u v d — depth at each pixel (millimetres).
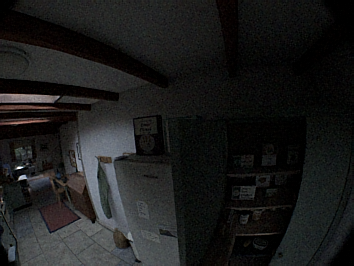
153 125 864
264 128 920
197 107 1179
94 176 2022
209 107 1133
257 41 548
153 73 1026
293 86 761
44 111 1532
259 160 843
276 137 875
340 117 276
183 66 1009
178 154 198
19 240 915
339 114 272
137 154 920
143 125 886
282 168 598
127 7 335
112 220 1999
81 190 2219
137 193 747
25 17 152
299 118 418
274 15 303
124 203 817
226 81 1039
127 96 1512
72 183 2474
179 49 734
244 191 761
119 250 1564
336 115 299
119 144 1639
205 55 816
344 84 297
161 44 662
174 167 204
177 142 197
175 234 665
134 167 731
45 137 6330
